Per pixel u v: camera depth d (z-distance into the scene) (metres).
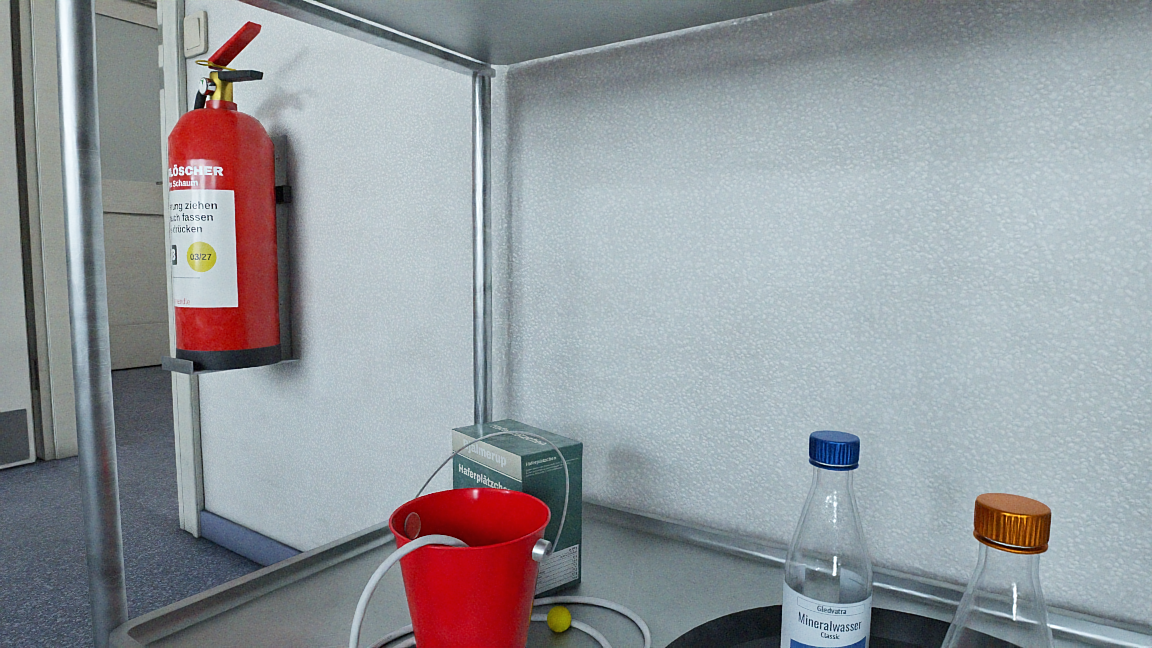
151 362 3.682
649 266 0.785
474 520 0.531
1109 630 0.515
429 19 0.665
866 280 0.652
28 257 1.901
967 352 0.607
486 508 0.532
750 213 0.713
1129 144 0.530
